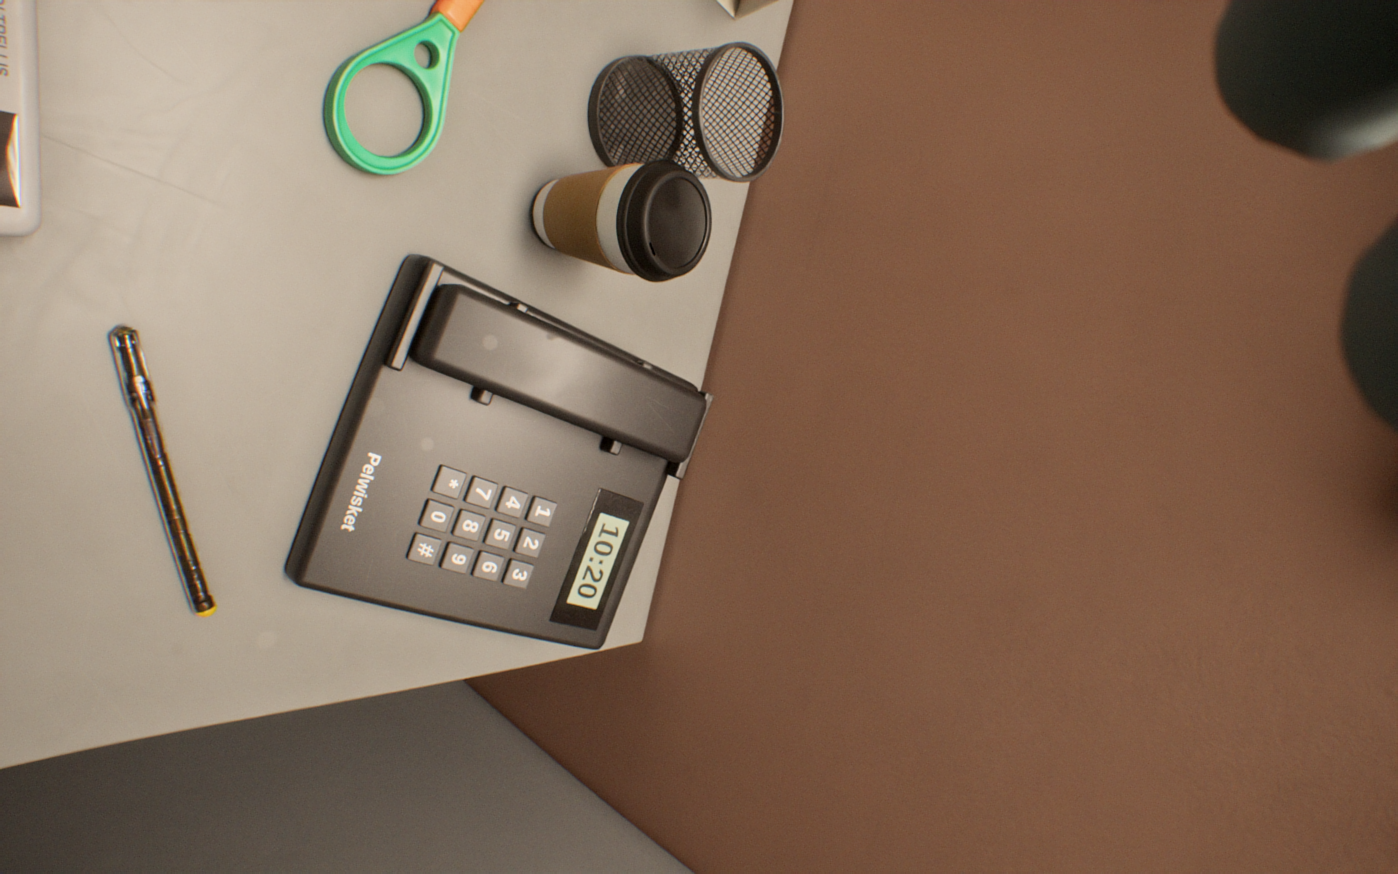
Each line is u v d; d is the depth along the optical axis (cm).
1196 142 38.7
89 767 48.1
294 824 49.0
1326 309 34.2
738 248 59.5
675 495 60.5
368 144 34.7
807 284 55.1
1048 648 41.8
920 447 48.3
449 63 35.6
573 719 67.1
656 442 42.6
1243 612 35.5
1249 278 36.6
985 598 44.6
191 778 50.2
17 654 27.4
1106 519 40.5
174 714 32.9
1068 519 41.9
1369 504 32.4
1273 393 35.5
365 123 34.2
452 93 37.4
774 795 52.7
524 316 37.0
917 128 50.3
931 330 48.5
